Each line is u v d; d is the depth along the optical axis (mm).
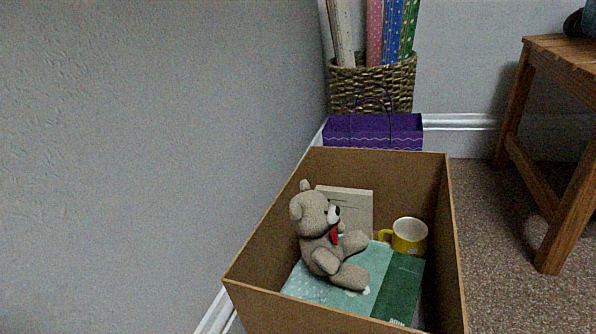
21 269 228
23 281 229
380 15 809
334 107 842
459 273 348
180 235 393
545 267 595
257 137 585
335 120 772
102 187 286
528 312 545
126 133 308
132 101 312
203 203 435
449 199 471
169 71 359
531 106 884
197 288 433
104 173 287
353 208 635
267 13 596
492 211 782
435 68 909
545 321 528
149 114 334
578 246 652
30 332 236
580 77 514
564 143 893
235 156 511
